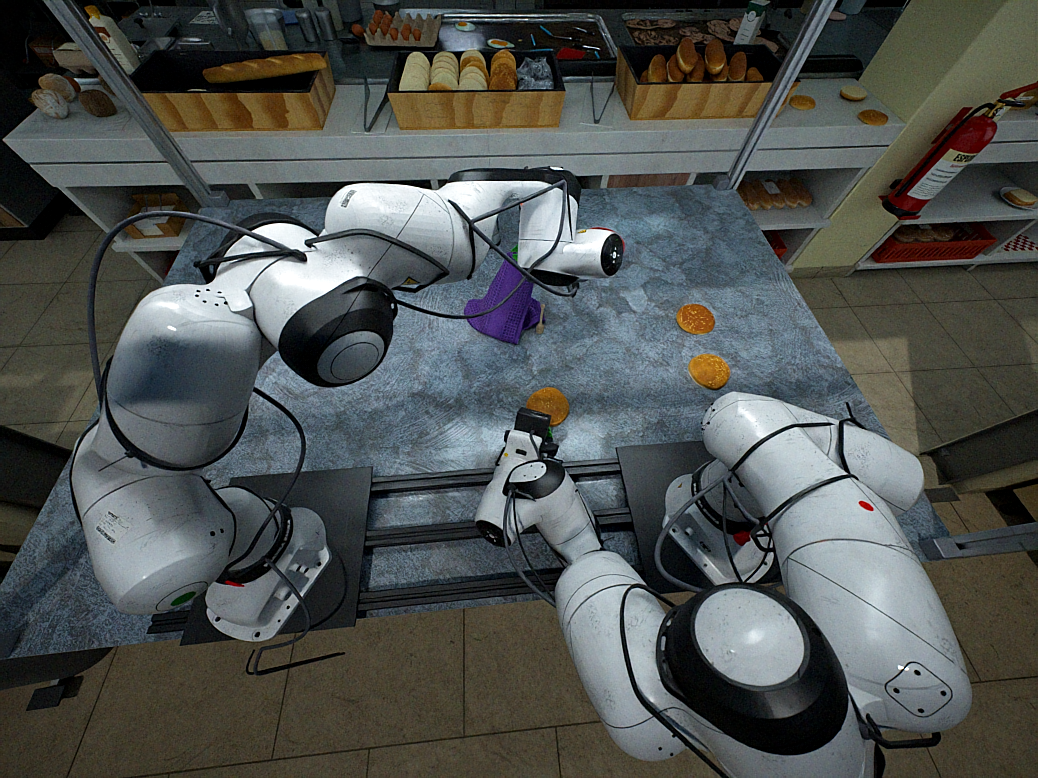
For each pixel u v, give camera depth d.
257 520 0.584
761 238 1.317
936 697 0.271
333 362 0.364
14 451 0.987
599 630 0.373
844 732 0.254
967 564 1.571
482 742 1.260
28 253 2.345
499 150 1.577
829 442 0.476
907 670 0.277
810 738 0.240
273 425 0.925
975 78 1.499
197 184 1.263
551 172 0.589
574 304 1.145
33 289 2.201
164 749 1.237
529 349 1.057
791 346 1.083
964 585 1.532
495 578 0.768
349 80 1.693
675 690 0.292
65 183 1.559
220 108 1.412
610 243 0.640
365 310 0.369
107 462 0.380
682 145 1.621
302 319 0.347
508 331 1.052
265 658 1.360
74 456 0.454
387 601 0.718
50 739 1.245
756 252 1.280
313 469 0.873
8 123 2.231
